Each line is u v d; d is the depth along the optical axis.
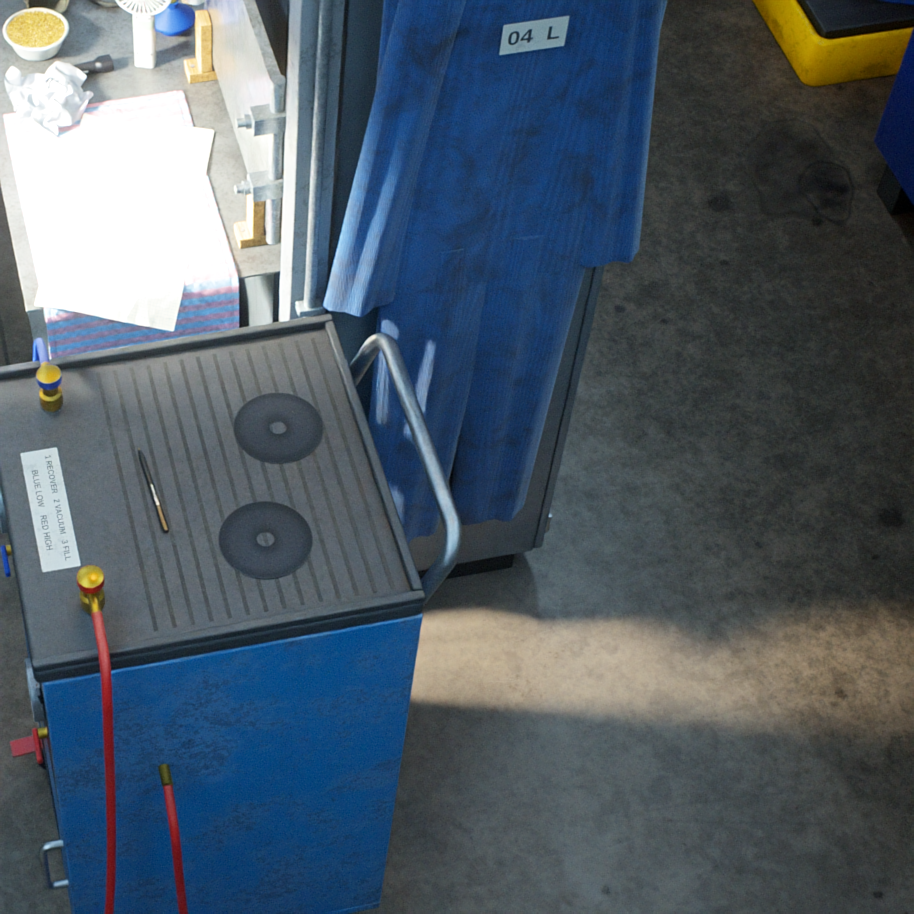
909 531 3.746
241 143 3.081
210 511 2.537
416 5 2.451
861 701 3.510
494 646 3.595
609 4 2.516
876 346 4.044
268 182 2.871
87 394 2.665
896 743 3.455
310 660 2.492
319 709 2.595
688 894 3.280
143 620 2.432
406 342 2.996
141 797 2.684
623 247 2.902
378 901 3.111
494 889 3.290
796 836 3.344
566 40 2.561
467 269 2.879
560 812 3.379
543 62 2.582
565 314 3.018
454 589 3.676
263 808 2.783
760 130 4.462
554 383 3.183
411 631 2.487
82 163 3.136
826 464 3.851
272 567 2.477
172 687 2.475
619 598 3.658
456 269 2.866
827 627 3.611
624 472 3.846
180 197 3.084
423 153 2.669
